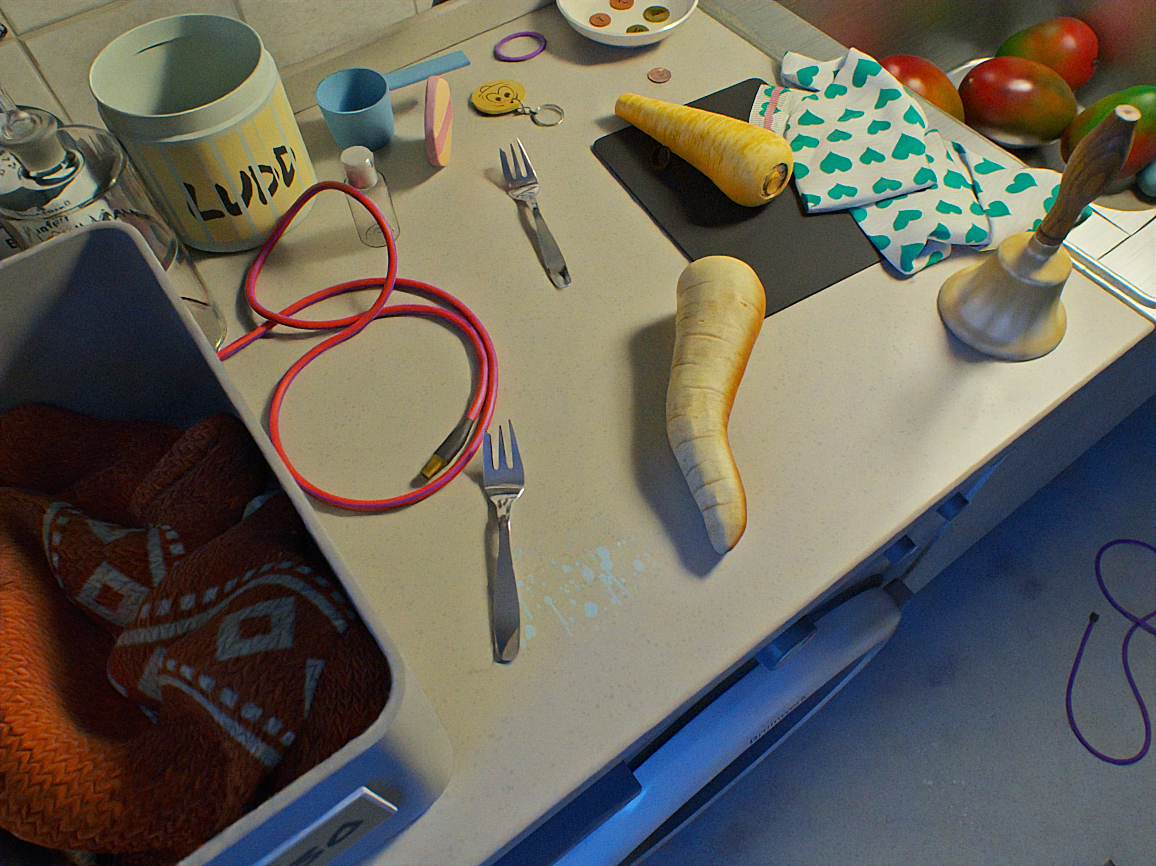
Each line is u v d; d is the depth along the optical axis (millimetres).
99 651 395
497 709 423
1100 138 431
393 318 563
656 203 615
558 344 549
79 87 632
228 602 373
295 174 587
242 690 332
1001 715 1281
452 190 630
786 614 448
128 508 436
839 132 636
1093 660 1324
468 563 466
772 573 460
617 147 649
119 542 387
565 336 553
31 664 349
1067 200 465
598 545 471
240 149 536
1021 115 969
